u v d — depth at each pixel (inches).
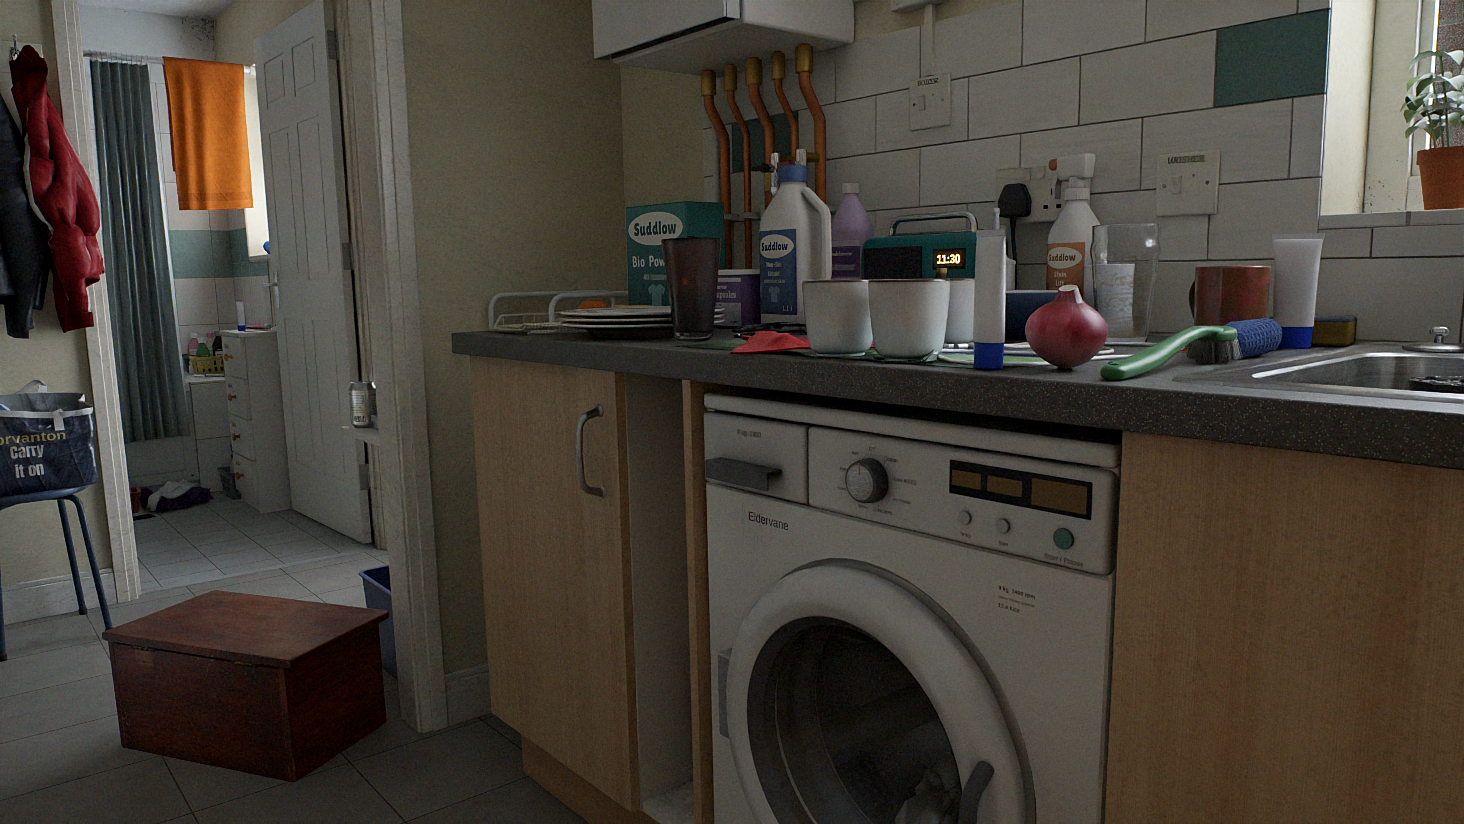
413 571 84.35
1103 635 35.77
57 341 116.62
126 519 122.95
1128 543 33.98
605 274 94.19
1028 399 34.98
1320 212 48.42
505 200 86.74
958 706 39.13
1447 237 44.27
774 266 63.64
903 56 66.87
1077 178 54.40
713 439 51.80
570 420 62.27
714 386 53.46
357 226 139.39
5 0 109.79
